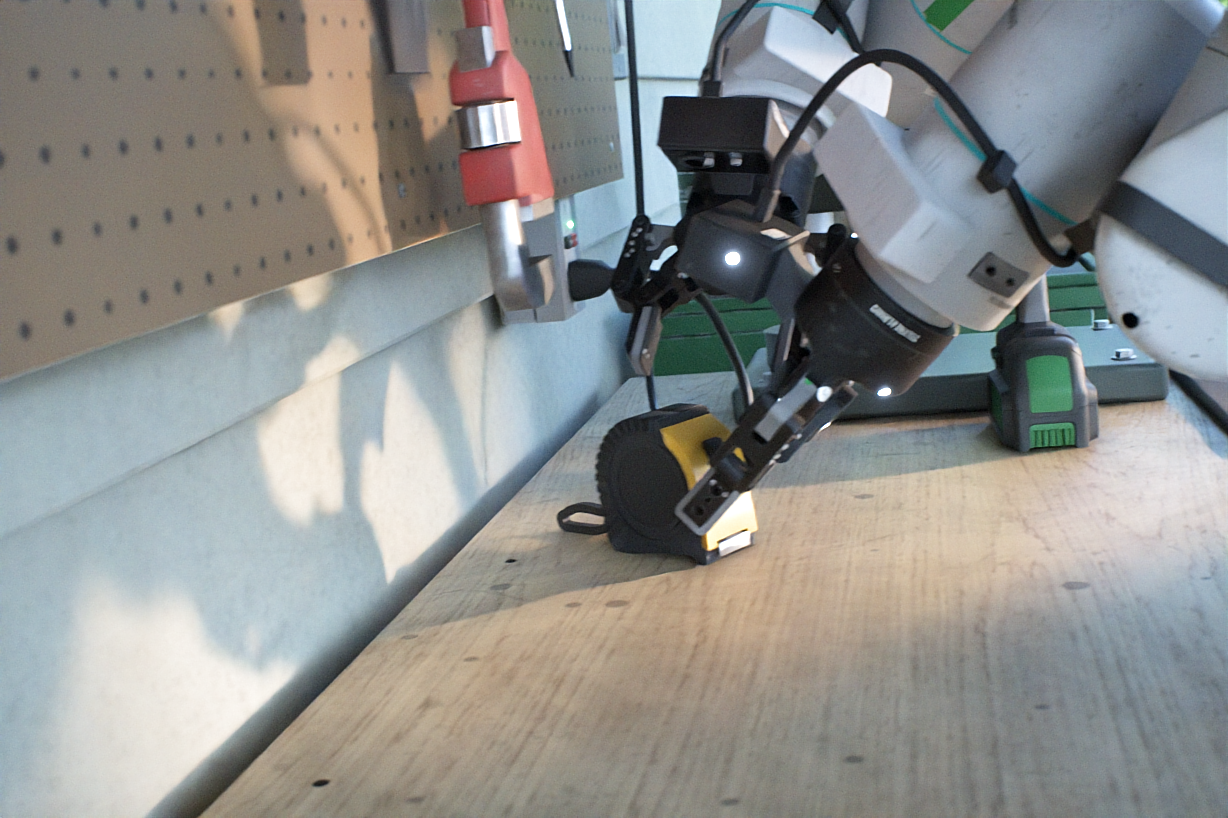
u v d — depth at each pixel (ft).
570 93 3.924
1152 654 2.122
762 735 2.002
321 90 2.278
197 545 2.242
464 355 3.604
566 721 2.119
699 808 1.809
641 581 2.724
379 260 3.029
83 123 1.609
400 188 2.589
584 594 2.683
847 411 3.876
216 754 2.207
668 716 2.099
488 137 2.550
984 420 3.718
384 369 3.086
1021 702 2.012
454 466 3.427
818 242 3.079
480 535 3.144
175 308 1.793
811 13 3.222
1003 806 1.725
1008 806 1.723
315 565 2.638
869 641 2.305
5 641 1.756
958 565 2.622
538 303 2.691
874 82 3.171
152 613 2.090
